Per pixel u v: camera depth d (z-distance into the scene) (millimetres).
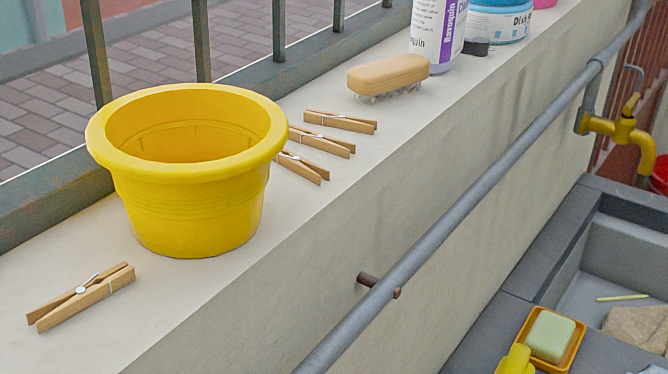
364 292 708
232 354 526
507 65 863
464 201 784
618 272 1508
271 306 554
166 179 449
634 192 1494
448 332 1034
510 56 866
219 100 556
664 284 1463
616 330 1333
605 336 1127
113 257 510
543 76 1022
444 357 1061
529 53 925
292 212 567
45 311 451
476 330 1126
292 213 566
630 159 2363
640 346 1301
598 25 1218
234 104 553
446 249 895
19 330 446
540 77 1010
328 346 591
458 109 768
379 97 754
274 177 610
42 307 448
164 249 506
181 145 568
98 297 468
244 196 494
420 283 850
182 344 467
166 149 564
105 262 505
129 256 512
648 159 1183
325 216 582
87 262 504
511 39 894
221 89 554
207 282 491
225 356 519
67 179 538
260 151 475
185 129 564
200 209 480
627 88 1827
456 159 816
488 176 832
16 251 512
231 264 509
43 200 521
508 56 866
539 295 1234
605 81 1441
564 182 1422
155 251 513
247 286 513
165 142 561
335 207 592
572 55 1129
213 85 560
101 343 440
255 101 539
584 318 1428
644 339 1346
